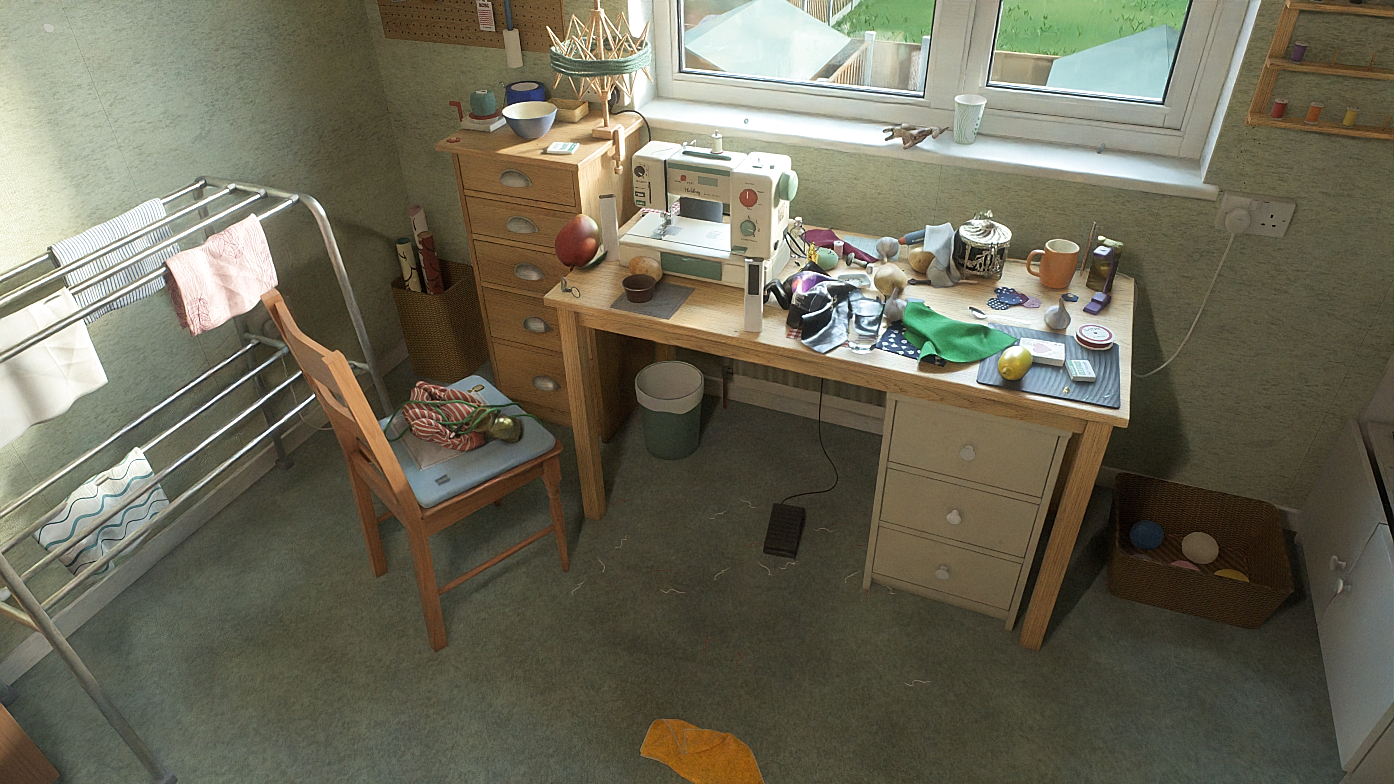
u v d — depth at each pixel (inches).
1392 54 68.90
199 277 70.60
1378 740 65.68
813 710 78.35
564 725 77.66
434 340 117.38
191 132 88.13
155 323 89.02
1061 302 73.88
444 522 77.94
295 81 98.72
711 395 117.63
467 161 93.70
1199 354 88.75
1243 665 80.90
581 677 81.74
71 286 66.04
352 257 113.15
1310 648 82.20
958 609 87.25
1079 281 82.03
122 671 83.09
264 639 85.98
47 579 83.87
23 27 71.62
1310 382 85.78
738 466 105.72
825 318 74.96
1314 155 75.01
